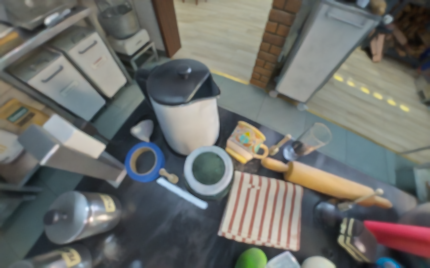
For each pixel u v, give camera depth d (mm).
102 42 1125
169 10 1460
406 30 2005
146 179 344
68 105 1089
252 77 1610
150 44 1597
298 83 1261
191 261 289
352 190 304
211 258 293
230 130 434
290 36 1281
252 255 257
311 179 320
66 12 822
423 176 1015
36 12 724
